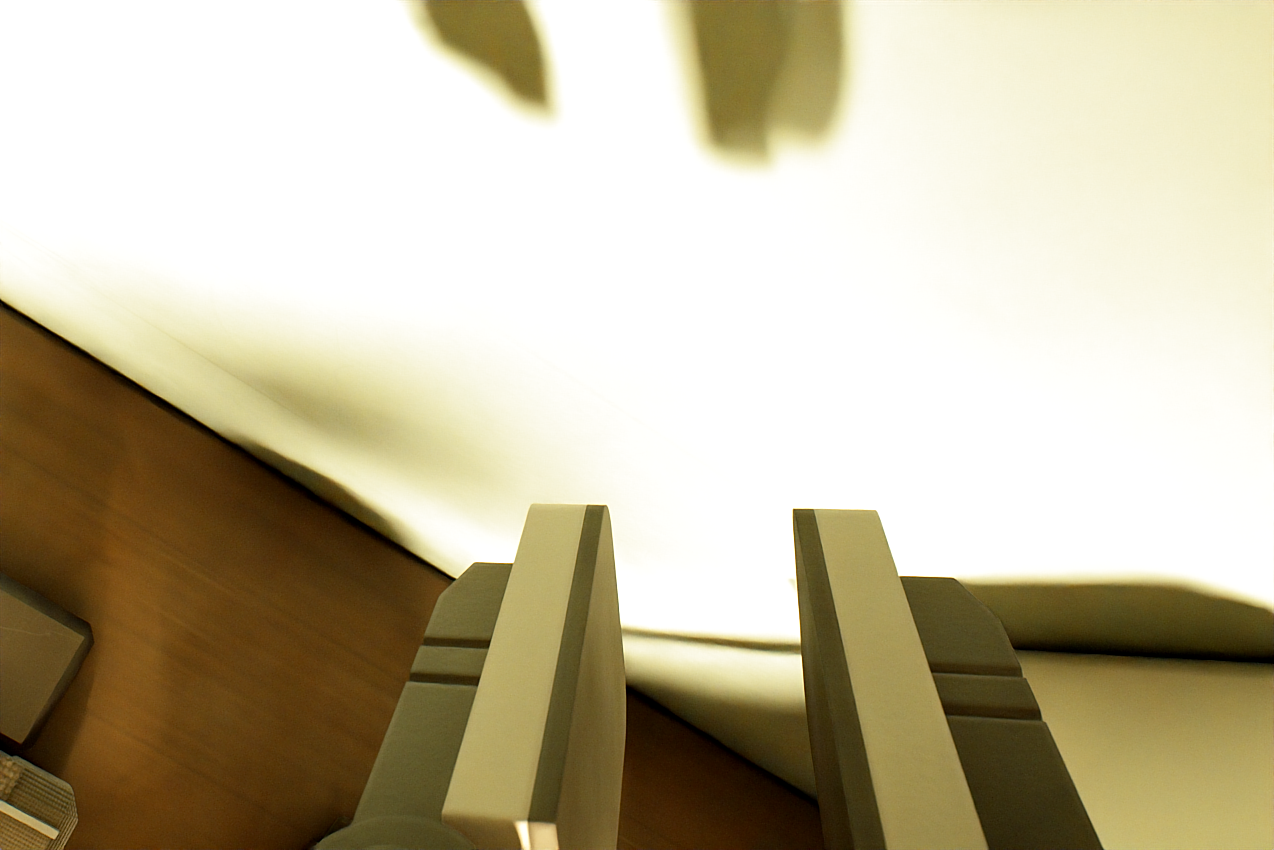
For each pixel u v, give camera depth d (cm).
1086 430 13.1
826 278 13.0
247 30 14.5
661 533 23.0
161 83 16.9
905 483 16.3
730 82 11.1
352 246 18.5
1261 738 14.7
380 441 27.0
